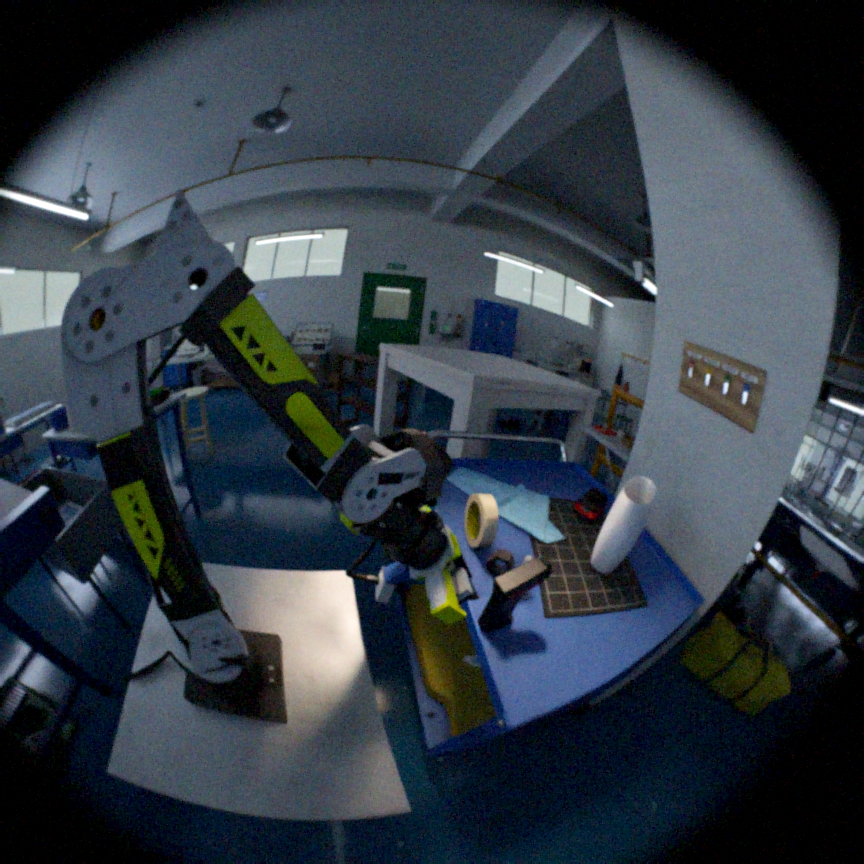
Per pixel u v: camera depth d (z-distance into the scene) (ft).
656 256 1.522
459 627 3.123
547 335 18.722
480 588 1.643
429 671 2.510
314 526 5.782
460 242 15.296
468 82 2.229
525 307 17.693
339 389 10.426
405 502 1.022
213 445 8.336
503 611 1.258
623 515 1.438
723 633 1.488
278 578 1.368
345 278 15.644
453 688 2.292
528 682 0.991
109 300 0.188
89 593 1.984
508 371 4.591
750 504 0.833
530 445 11.341
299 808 0.258
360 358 9.145
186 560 0.464
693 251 0.993
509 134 3.737
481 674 2.455
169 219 0.203
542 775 1.261
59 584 1.558
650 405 2.188
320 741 0.582
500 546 2.019
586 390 4.837
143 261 0.206
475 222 14.608
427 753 1.569
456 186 8.772
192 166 4.428
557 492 2.807
